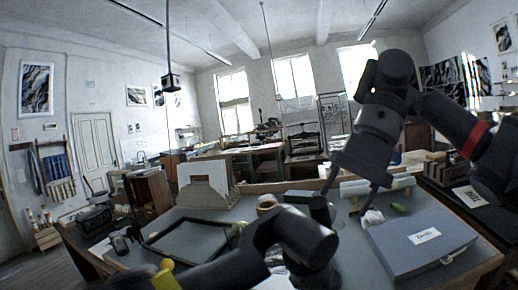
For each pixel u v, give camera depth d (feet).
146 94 14.482
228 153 10.089
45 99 5.821
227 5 10.583
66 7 4.867
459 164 1.979
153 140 14.817
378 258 1.352
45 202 5.152
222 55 19.737
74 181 7.392
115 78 11.239
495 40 5.131
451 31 9.870
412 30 14.959
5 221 2.598
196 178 3.764
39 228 4.107
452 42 10.290
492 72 6.384
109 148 10.452
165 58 16.576
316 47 18.494
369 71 1.029
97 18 7.233
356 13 12.851
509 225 0.645
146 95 14.476
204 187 3.224
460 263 0.761
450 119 0.659
